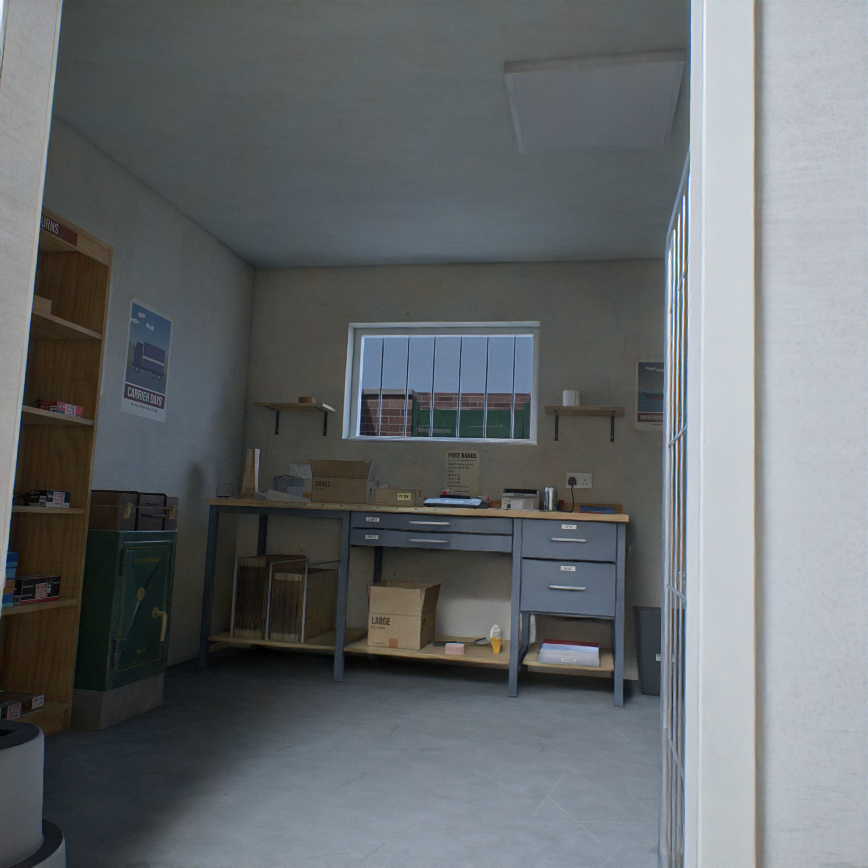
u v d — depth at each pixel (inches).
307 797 91.97
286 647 189.52
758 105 37.42
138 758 103.58
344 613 158.70
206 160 141.55
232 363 191.21
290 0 96.49
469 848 79.58
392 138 130.34
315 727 122.53
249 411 198.53
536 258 185.87
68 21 102.62
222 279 185.20
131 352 149.40
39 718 110.04
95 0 98.12
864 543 34.32
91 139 135.38
